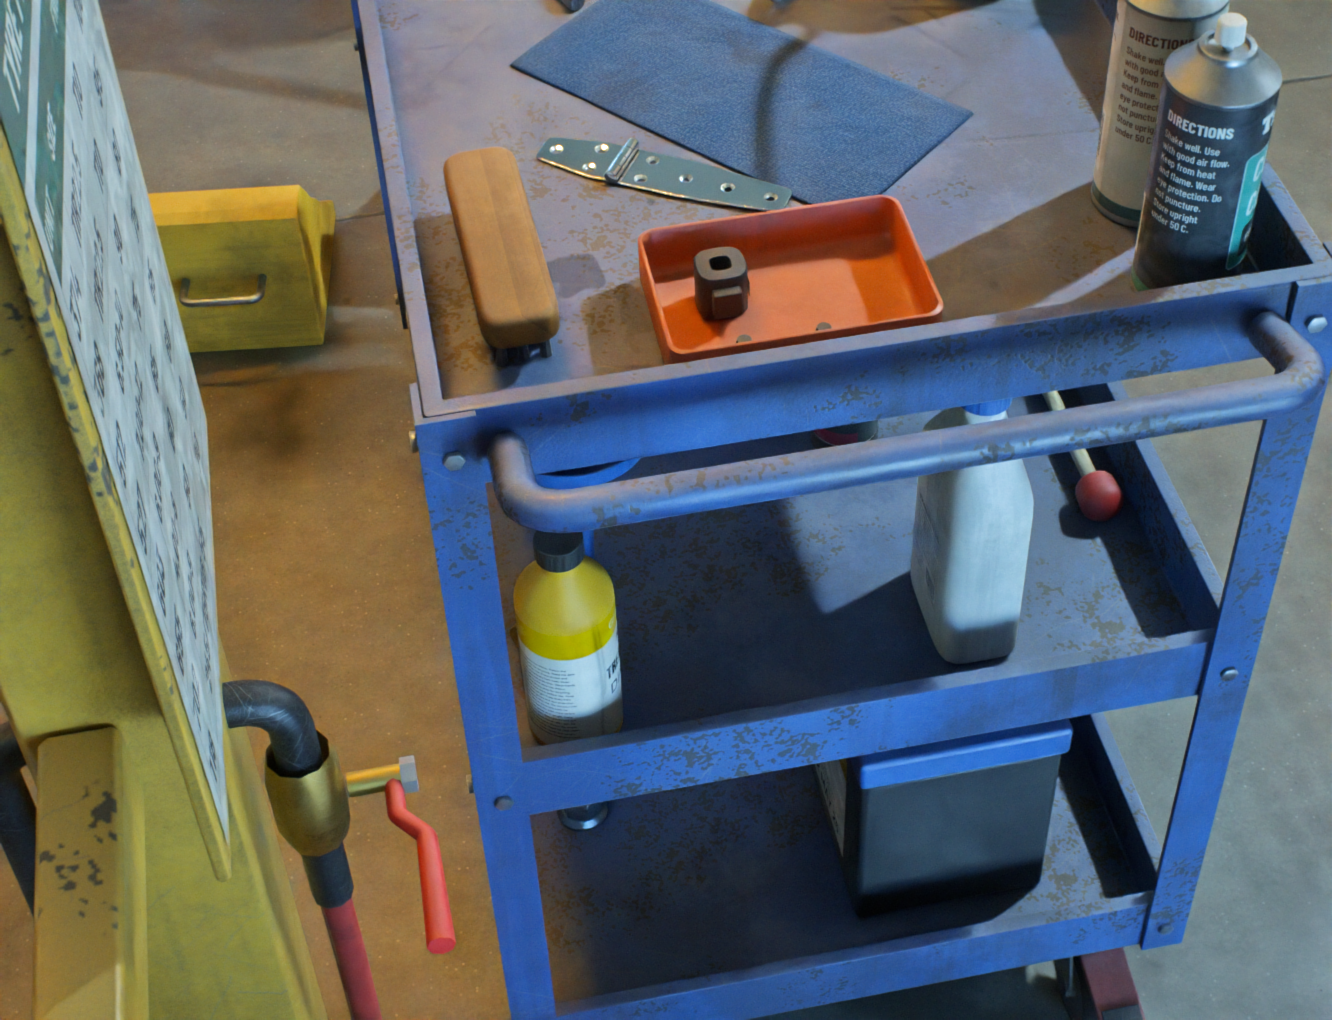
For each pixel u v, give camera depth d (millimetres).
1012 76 1478
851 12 1539
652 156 1421
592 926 1766
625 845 1822
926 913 1765
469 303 1326
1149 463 1590
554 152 1433
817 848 1813
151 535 721
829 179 1398
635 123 1451
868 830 1671
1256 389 1170
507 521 1644
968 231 1361
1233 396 1168
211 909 957
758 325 1299
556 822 1841
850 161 1410
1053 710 1489
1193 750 1548
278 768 956
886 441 1150
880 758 1610
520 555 1619
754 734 1441
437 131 1454
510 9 1556
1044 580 1584
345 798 974
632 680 1530
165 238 2398
